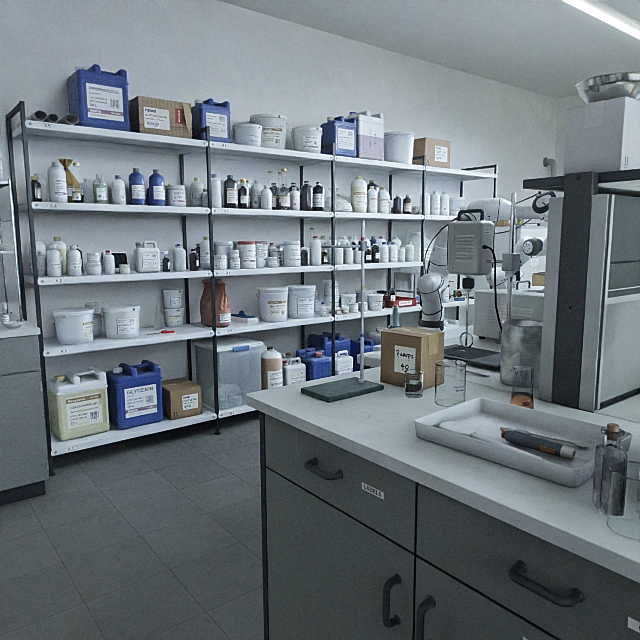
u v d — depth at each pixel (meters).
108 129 3.150
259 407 1.510
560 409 1.418
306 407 1.444
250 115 4.196
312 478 1.394
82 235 3.546
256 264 3.966
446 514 1.054
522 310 2.221
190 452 3.493
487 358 1.938
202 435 3.794
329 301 4.599
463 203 5.480
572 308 1.409
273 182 4.388
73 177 3.294
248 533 2.530
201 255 3.863
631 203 1.403
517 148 6.368
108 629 1.913
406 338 1.605
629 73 1.338
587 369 1.394
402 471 1.094
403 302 4.873
